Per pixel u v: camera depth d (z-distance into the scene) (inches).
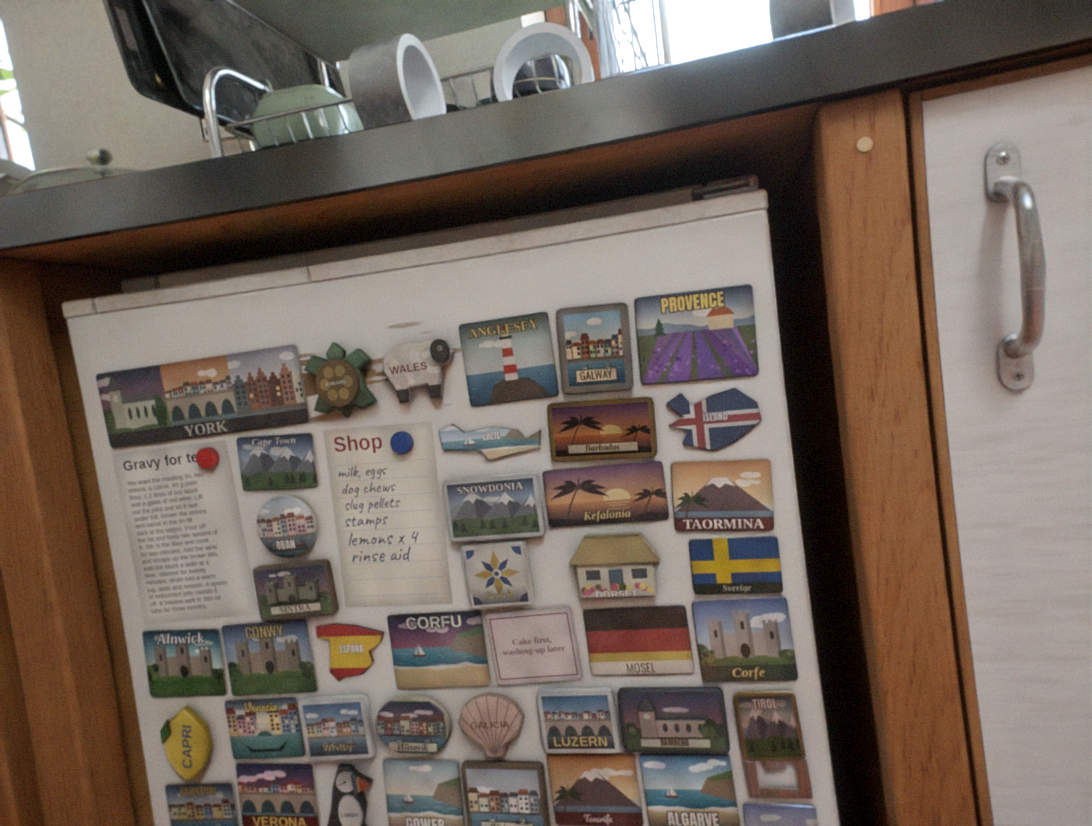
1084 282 17.96
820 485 33.06
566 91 19.31
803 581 21.01
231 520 24.77
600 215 23.65
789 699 21.25
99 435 25.51
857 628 27.22
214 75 31.50
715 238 20.52
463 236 24.69
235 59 36.68
